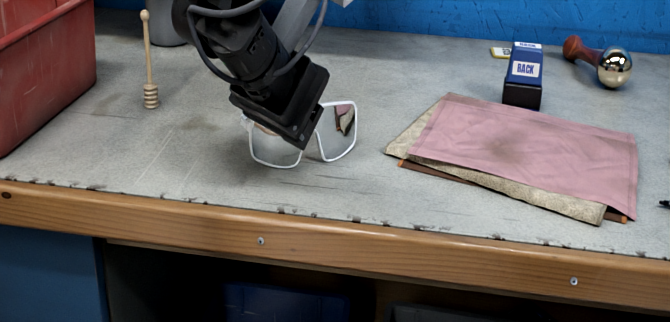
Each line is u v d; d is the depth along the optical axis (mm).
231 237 704
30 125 822
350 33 1212
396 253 680
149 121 878
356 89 992
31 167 767
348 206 718
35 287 796
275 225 691
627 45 1175
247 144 832
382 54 1123
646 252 663
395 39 1191
